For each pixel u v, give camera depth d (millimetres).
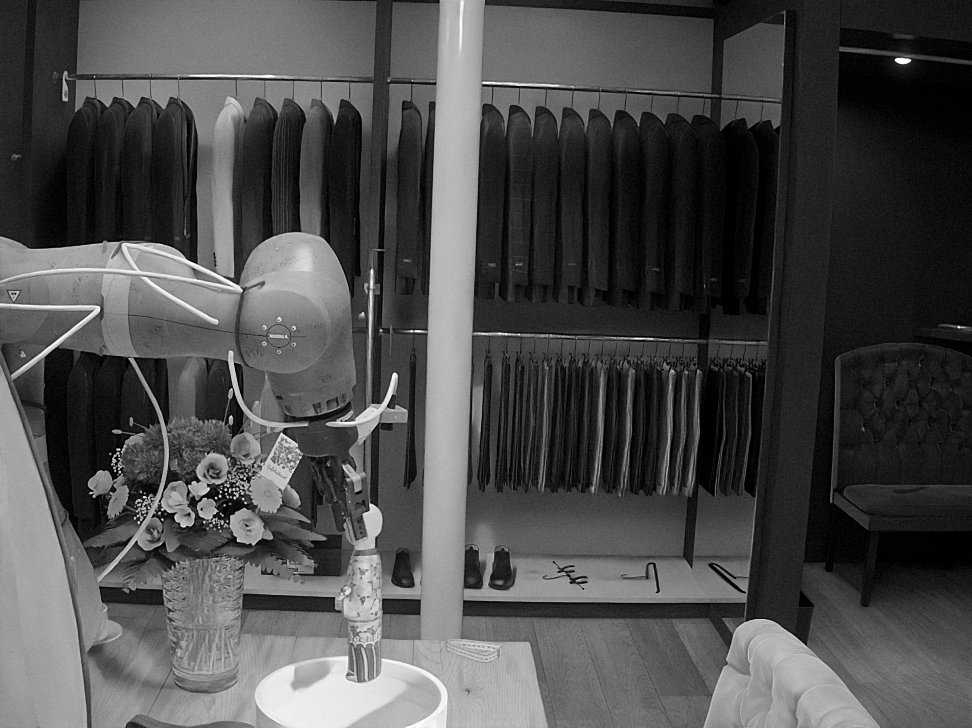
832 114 3673
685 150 4352
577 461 4830
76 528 4997
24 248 1364
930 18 3639
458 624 2740
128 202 4291
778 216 3807
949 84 5124
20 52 4752
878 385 5138
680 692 3936
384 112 4454
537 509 5119
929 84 5120
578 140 4335
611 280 4582
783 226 3812
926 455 5147
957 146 5170
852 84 5104
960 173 5190
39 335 1270
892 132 5146
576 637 4432
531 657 2305
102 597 4541
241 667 2184
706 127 4463
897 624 4608
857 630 4543
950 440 5156
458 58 2522
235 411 4656
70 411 4410
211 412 4424
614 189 4571
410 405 4585
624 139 4350
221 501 1945
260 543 2009
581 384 4828
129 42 4725
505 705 2074
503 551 4802
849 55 4497
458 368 2631
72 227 4296
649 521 5153
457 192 2567
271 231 4685
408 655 2290
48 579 192
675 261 4435
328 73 4790
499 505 5108
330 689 1581
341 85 4800
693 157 4352
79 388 4394
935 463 5143
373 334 4403
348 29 4765
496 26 4793
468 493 5093
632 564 5043
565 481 4721
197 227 4802
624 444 4682
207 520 1951
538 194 4369
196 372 4466
